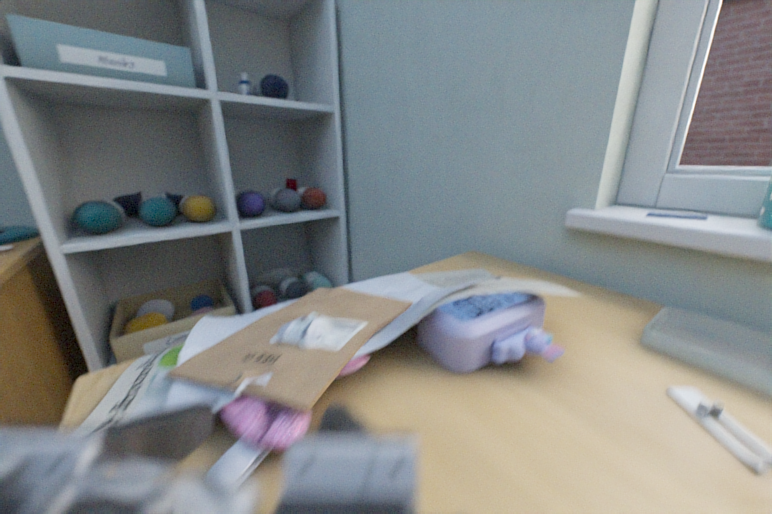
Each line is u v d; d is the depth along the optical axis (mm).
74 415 217
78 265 689
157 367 255
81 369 790
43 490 72
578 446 194
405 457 94
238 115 990
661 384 248
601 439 199
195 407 150
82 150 803
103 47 591
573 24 429
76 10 745
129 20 807
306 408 186
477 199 612
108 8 778
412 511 91
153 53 639
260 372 218
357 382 249
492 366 269
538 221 521
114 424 126
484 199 599
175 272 1001
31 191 559
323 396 234
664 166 454
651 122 455
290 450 92
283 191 935
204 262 1050
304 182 1198
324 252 1167
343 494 91
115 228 751
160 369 253
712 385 247
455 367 258
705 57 411
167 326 766
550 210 501
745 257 321
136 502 63
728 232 325
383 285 435
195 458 186
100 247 640
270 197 965
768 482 173
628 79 419
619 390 241
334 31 858
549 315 356
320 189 1001
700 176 426
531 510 159
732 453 190
